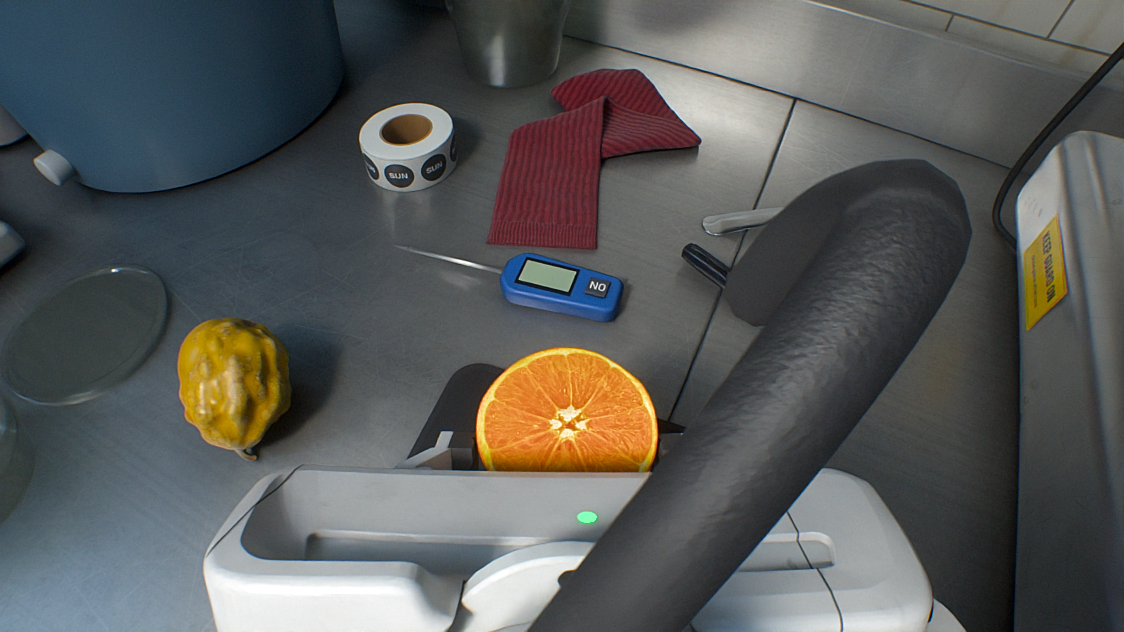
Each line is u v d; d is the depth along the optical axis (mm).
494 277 425
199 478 329
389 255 436
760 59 557
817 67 537
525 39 627
